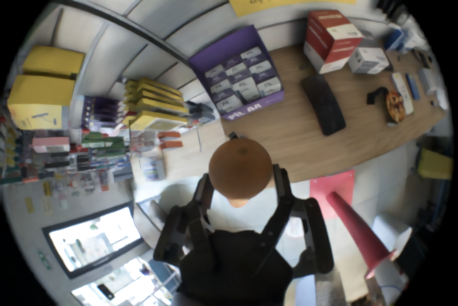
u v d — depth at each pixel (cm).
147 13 10.8
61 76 7.3
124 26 11.0
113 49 14.2
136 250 174.3
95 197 144.2
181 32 17.9
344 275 69.1
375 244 19.8
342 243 81.2
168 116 32.7
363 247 25.6
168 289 158.0
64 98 8.3
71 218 86.2
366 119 20.0
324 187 93.9
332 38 11.9
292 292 99.7
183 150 101.9
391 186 56.9
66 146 19.5
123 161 95.9
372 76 16.9
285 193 9.8
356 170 80.6
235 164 10.9
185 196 155.8
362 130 20.9
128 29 12.0
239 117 33.8
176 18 14.2
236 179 10.7
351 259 70.6
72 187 69.8
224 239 8.0
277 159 30.7
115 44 13.4
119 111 32.2
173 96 36.3
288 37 23.0
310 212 7.3
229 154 11.5
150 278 153.0
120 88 26.7
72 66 8.4
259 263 5.4
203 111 54.3
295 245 104.8
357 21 9.8
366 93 19.0
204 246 7.4
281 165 30.3
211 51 21.5
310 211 7.3
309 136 27.3
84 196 124.4
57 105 7.2
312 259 5.2
